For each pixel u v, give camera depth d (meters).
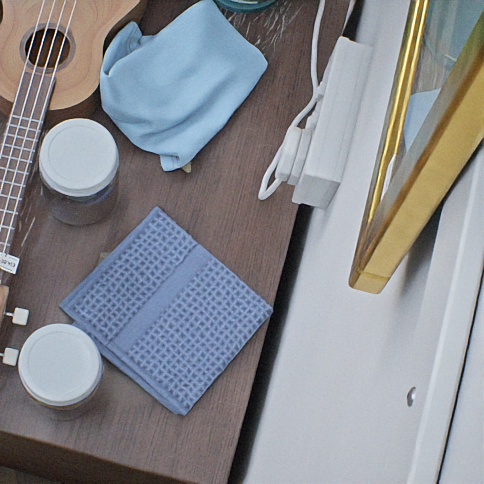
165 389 1.229
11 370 1.228
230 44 1.353
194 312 1.255
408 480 0.424
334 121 1.124
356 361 0.711
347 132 1.123
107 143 1.169
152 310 1.251
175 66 1.321
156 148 1.299
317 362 0.903
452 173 0.476
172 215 1.293
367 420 0.615
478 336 0.432
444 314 0.444
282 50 1.361
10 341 1.236
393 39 0.992
